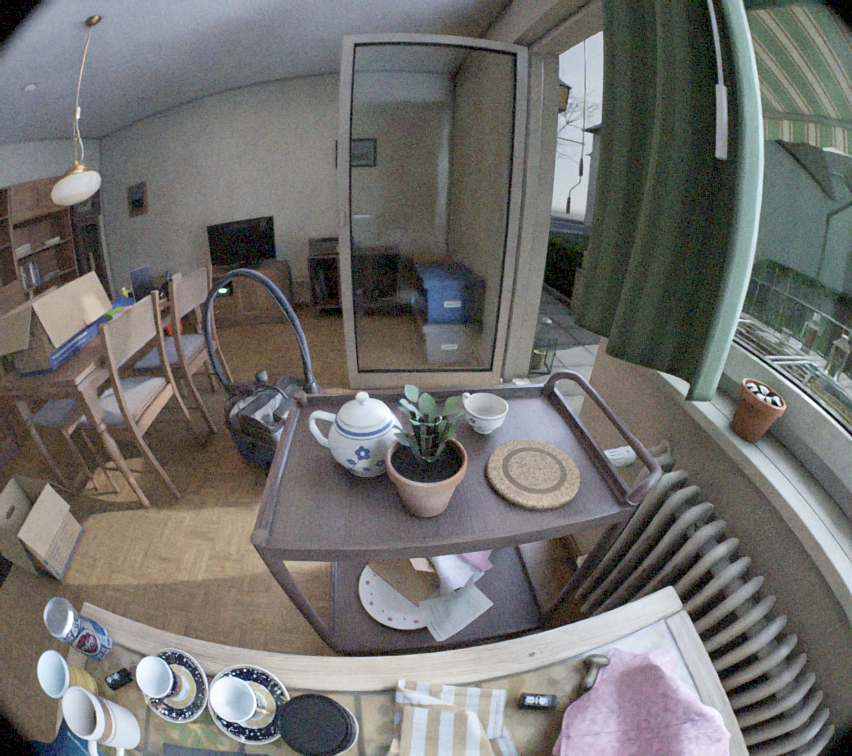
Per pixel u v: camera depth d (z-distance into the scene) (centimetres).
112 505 110.6
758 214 29.1
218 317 293.4
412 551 45.3
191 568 96.8
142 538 101.4
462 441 68.3
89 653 19.0
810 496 31.0
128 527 103.6
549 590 102.7
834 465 28.7
